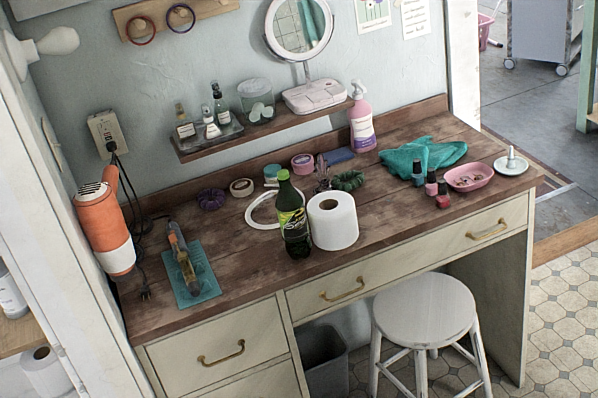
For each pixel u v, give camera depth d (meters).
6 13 1.346
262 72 1.644
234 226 1.590
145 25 1.383
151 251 1.560
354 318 2.208
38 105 1.382
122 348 1.296
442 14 1.764
